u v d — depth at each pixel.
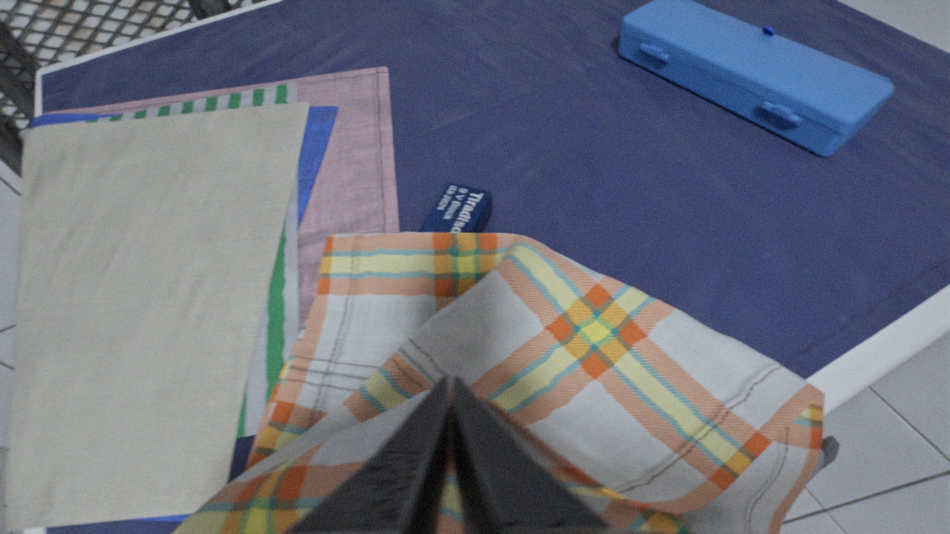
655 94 0.327
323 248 0.266
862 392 0.548
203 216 0.282
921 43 0.340
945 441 0.484
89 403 0.218
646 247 0.253
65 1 0.433
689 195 0.272
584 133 0.308
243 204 0.285
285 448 0.197
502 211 0.275
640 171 0.286
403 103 0.339
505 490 0.075
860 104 0.264
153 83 0.375
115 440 0.208
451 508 0.132
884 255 0.241
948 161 0.275
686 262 0.246
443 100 0.338
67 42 0.454
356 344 0.227
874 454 0.570
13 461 0.209
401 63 0.368
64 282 0.258
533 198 0.279
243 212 0.282
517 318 0.215
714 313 0.229
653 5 0.338
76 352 0.233
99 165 0.314
